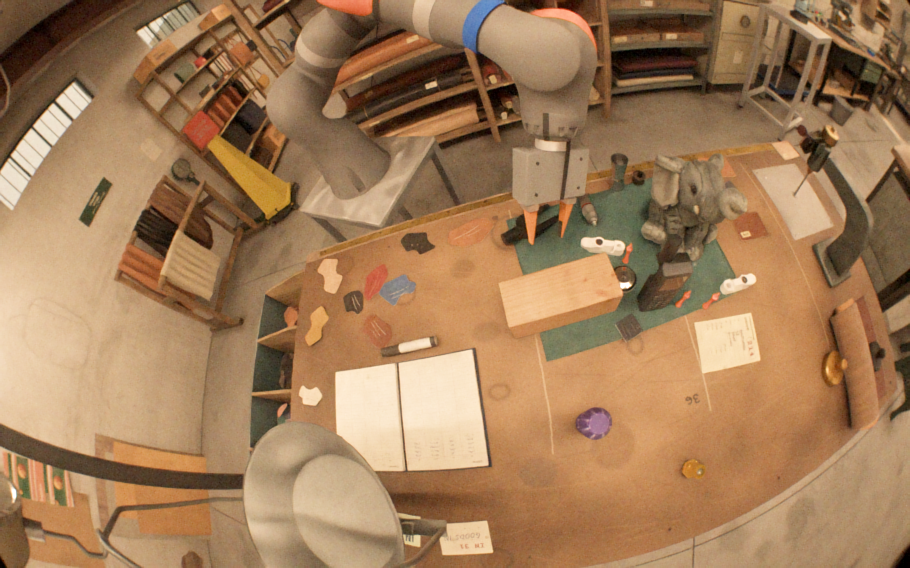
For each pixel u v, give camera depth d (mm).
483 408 534
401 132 2082
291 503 324
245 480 297
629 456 408
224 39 2504
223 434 1767
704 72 1552
